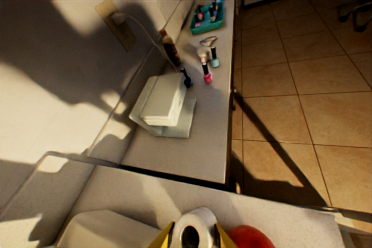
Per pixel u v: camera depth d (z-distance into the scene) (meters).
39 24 0.231
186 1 0.849
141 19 0.476
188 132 0.351
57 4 0.253
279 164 0.945
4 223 0.190
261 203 0.181
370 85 1.044
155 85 0.325
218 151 0.309
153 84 0.333
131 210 0.230
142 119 0.294
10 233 0.195
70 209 0.266
